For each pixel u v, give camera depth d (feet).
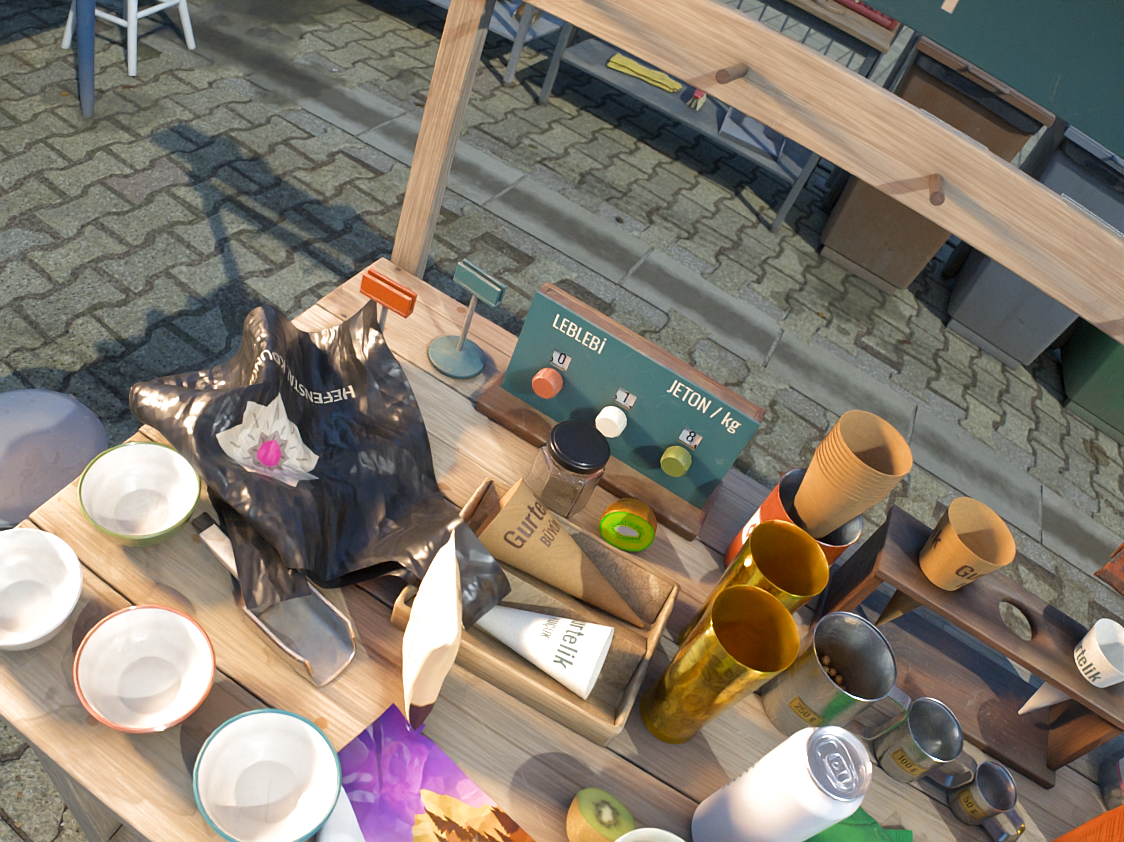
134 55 7.806
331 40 9.779
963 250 10.300
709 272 8.770
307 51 9.397
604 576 2.470
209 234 6.639
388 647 2.153
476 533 2.446
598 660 2.273
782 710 2.316
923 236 9.139
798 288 9.158
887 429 2.359
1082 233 2.001
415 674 1.791
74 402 3.716
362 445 2.522
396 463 2.541
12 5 8.277
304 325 2.854
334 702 2.003
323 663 2.057
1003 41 1.853
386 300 2.543
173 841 1.657
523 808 1.974
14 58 7.547
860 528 2.479
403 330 2.999
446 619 1.678
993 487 7.850
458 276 2.735
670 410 2.607
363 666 2.094
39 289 5.646
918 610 2.879
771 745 2.316
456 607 1.704
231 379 2.520
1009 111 7.792
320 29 9.923
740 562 2.136
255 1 9.965
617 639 2.282
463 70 2.626
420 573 2.098
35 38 7.919
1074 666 2.333
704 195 9.955
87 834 3.108
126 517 2.117
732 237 9.447
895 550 2.419
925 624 2.785
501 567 2.316
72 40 8.101
